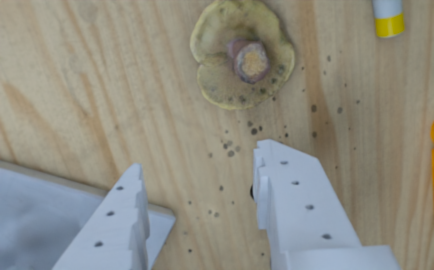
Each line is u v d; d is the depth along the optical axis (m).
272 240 0.100
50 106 0.198
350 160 0.274
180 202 0.242
